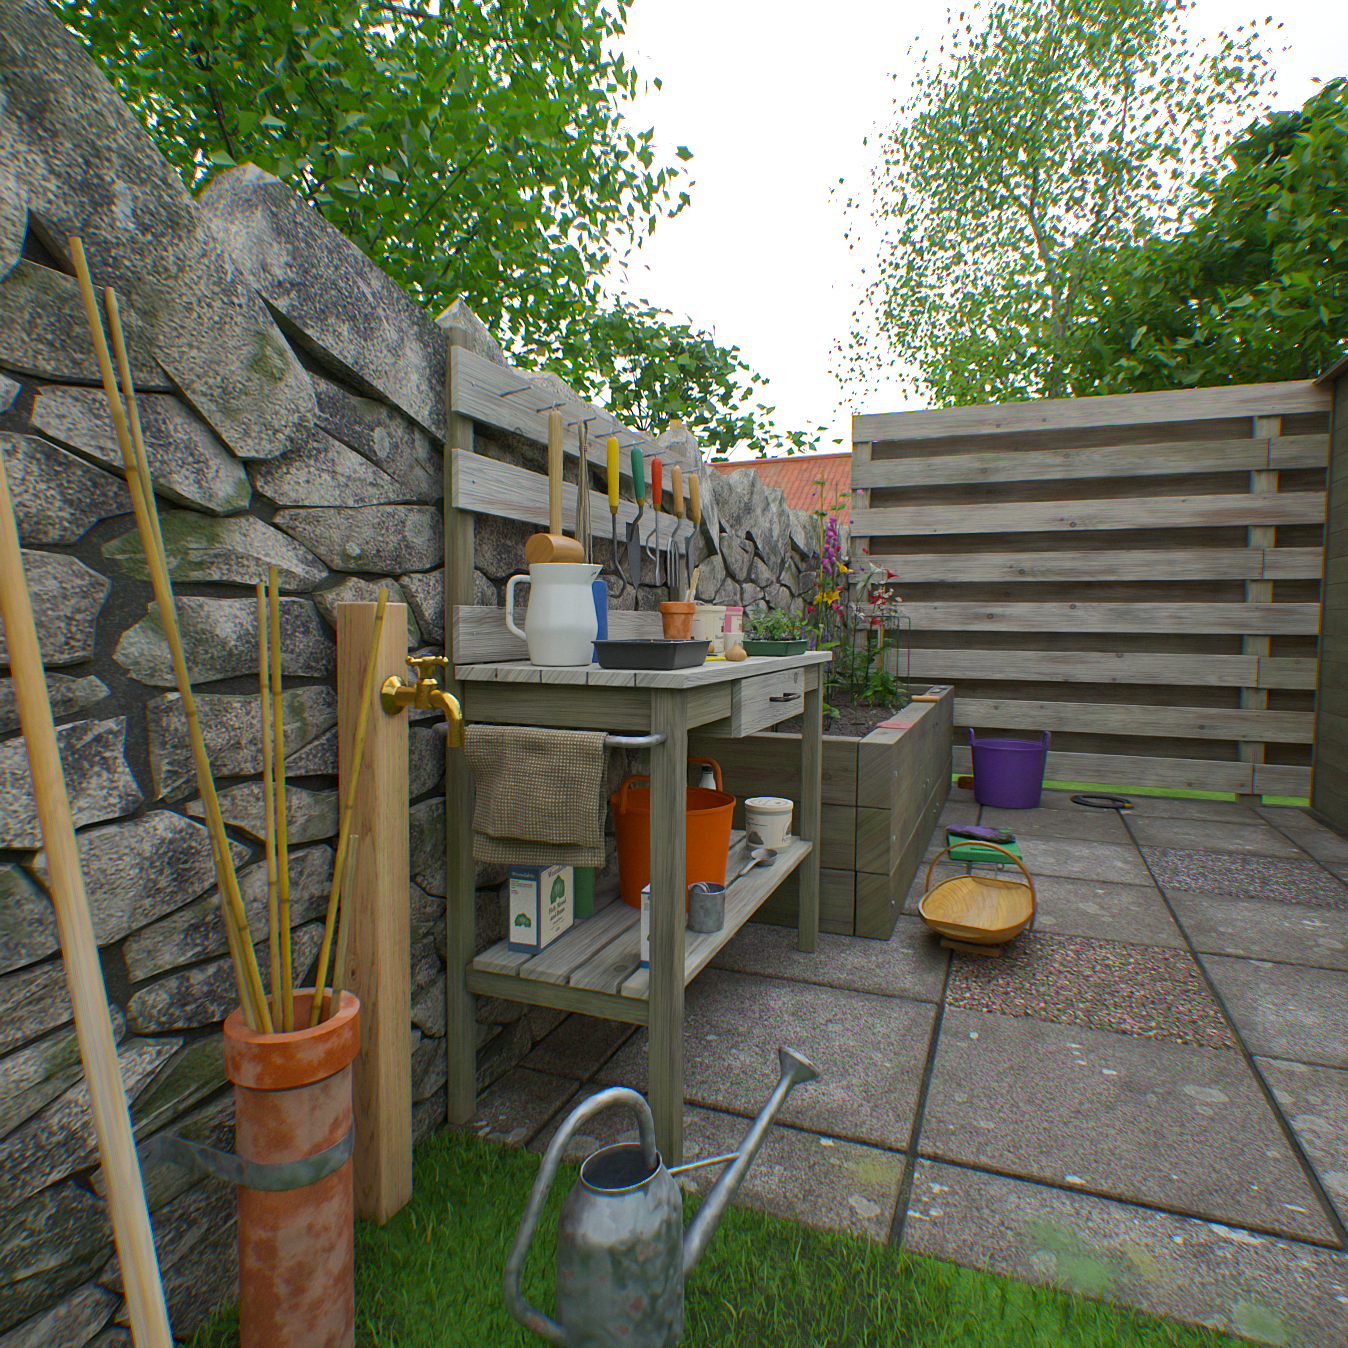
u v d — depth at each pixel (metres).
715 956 2.283
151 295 0.958
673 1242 1.036
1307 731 4.168
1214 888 2.914
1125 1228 1.268
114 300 0.916
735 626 2.259
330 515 1.232
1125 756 4.459
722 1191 1.152
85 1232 0.931
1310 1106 1.595
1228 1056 1.777
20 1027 0.873
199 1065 1.062
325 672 1.249
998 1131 1.507
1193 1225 1.276
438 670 1.479
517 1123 1.519
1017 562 4.598
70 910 0.707
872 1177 1.376
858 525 4.889
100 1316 0.959
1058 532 4.626
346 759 1.234
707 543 2.701
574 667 1.428
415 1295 1.131
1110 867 3.152
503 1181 1.339
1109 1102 1.602
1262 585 4.222
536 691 1.422
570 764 1.291
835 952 2.319
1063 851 3.368
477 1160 1.414
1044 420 4.516
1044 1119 1.545
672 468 2.187
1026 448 4.662
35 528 0.873
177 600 1.027
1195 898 2.807
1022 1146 1.464
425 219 3.371
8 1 0.831
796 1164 1.413
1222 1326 1.093
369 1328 1.071
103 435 0.927
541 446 1.720
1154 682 4.393
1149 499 4.360
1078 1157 1.436
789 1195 1.336
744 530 3.059
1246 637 4.267
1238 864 3.210
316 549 1.218
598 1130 1.502
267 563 1.133
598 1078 1.672
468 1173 1.381
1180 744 4.469
